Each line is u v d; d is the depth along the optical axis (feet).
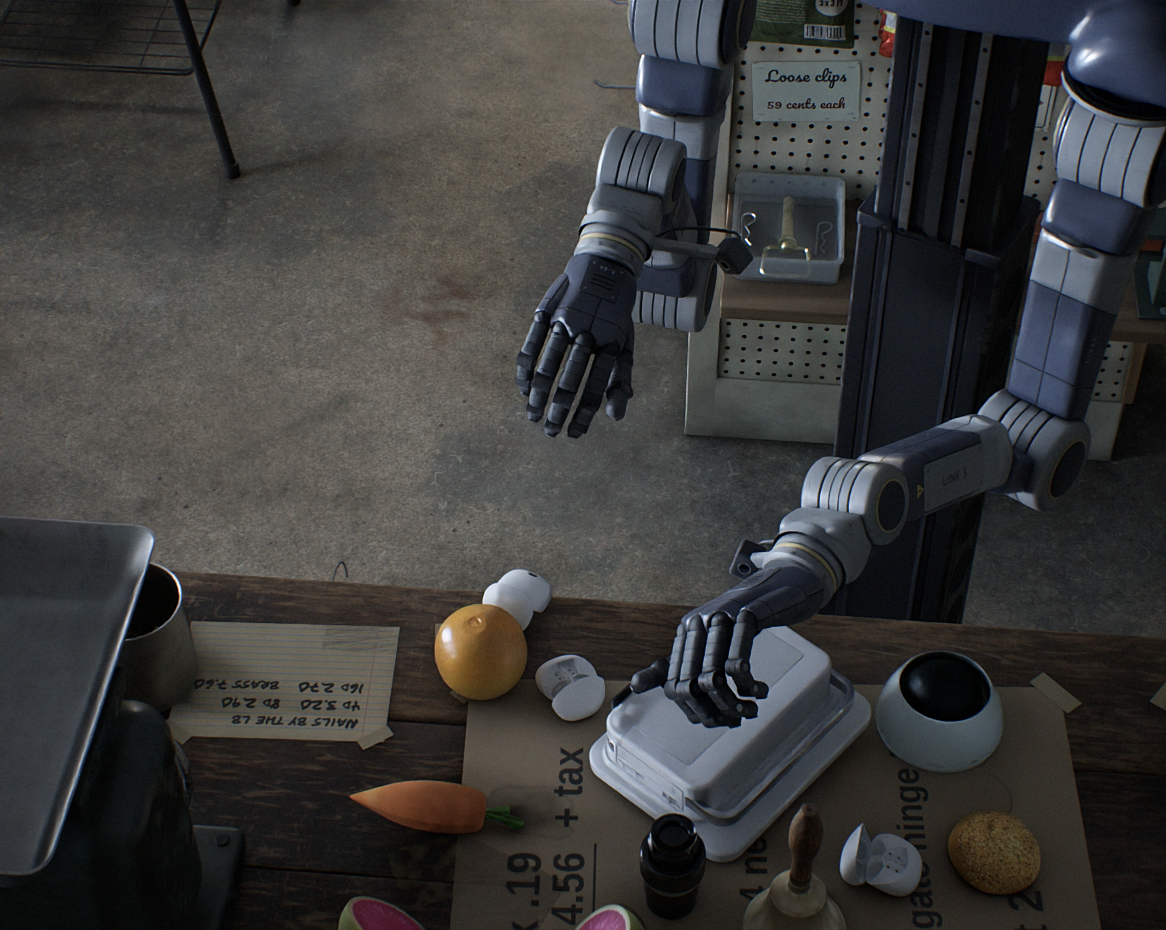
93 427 11.364
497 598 6.176
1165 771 5.881
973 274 7.136
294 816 5.772
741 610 5.130
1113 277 5.965
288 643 6.211
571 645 6.207
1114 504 10.940
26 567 5.037
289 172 12.983
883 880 5.530
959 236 7.061
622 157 5.952
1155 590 10.513
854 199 10.128
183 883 5.204
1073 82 5.776
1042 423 6.193
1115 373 10.746
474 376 11.650
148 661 5.874
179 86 13.642
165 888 5.034
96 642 4.982
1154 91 5.628
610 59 13.854
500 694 5.977
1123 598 10.475
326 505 10.943
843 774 5.867
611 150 5.948
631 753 5.712
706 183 6.653
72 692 4.874
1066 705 6.038
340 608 6.312
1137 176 5.767
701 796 5.609
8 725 4.805
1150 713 6.023
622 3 10.845
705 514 10.893
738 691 5.100
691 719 5.202
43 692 4.874
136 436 11.313
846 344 7.640
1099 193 5.896
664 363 11.725
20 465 11.157
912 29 6.659
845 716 5.911
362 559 10.671
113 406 11.482
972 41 6.573
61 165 13.038
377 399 11.518
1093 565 10.634
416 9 14.284
